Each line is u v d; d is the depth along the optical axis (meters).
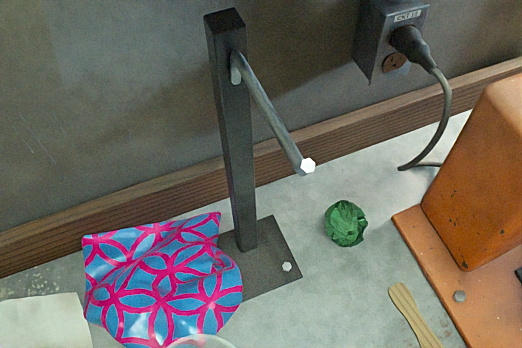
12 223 0.550
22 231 0.522
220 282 0.537
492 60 0.707
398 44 0.463
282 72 0.532
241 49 0.301
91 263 0.574
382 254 0.588
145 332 0.502
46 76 0.402
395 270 0.575
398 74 0.535
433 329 0.531
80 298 0.556
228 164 0.415
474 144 0.452
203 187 0.589
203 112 0.533
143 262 0.515
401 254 0.588
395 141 0.693
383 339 0.526
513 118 0.389
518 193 0.409
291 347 0.523
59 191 0.539
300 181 0.653
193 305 0.530
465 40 0.629
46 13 0.352
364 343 0.524
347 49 0.545
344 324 0.537
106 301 0.507
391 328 0.533
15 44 0.362
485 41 0.653
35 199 0.532
